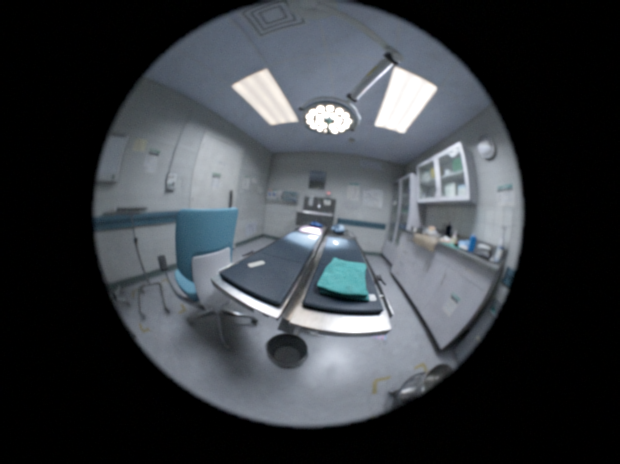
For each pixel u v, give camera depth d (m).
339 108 0.683
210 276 0.412
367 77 0.335
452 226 0.769
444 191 0.810
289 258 0.531
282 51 0.304
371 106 0.981
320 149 2.780
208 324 0.430
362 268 0.410
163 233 0.697
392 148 1.856
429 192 1.164
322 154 2.905
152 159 0.378
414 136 1.162
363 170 2.688
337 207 2.889
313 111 0.772
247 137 2.069
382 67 0.206
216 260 0.448
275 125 1.797
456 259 0.376
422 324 0.408
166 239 0.740
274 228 3.307
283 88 0.882
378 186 2.619
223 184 1.798
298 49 0.294
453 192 0.632
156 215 0.581
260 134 2.112
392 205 2.451
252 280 0.316
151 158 0.357
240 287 0.274
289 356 0.273
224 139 1.506
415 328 0.414
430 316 0.365
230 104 0.997
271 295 0.269
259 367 0.232
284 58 0.404
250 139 2.181
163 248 0.667
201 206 1.388
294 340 0.340
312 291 0.314
